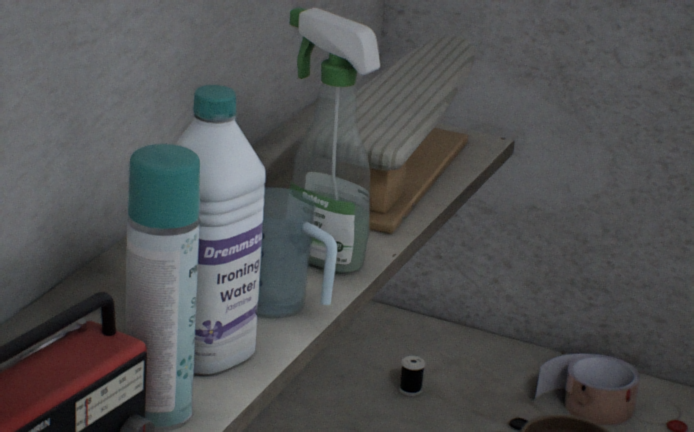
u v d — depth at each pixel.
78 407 1.246
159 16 1.688
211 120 1.412
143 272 1.339
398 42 2.281
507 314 2.365
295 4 1.996
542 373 2.198
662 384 2.268
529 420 2.159
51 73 1.523
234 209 1.425
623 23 2.143
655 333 2.282
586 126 2.214
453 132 2.021
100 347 1.292
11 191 1.507
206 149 1.410
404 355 2.288
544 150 2.251
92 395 1.257
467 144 2.021
